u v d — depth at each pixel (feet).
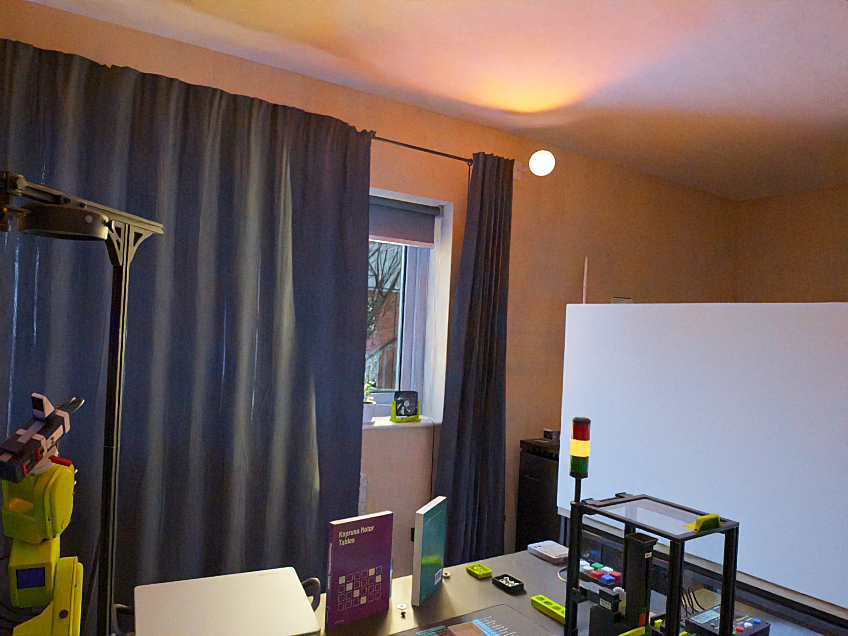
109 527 3.529
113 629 3.846
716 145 10.434
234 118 7.393
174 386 7.164
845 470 4.825
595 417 7.008
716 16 6.248
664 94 8.382
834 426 4.914
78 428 6.588
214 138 7.242
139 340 6.849
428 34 7.028
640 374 6.530
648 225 12.575
